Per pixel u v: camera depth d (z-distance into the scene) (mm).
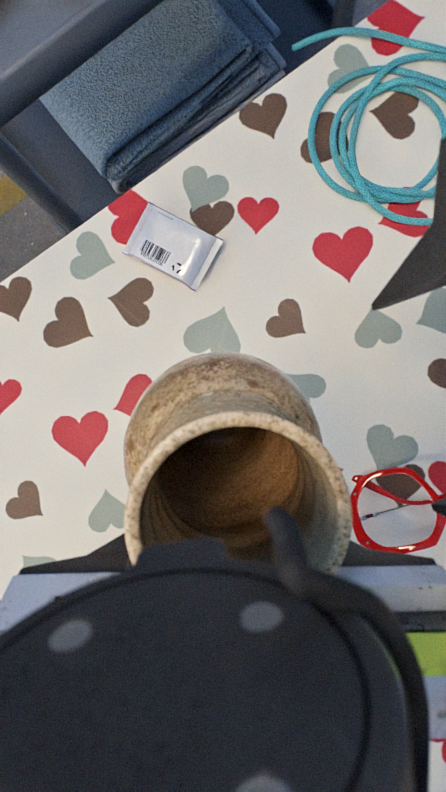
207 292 509
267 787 66
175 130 785
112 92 741
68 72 524
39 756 74
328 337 496
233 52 727
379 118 504
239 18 761
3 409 521
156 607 96
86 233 524
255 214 509
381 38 503
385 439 485
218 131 518
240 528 294
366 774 65
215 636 88
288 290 502
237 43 726
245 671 81
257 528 262
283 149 511
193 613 93
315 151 503
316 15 842
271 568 100
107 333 516
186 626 90
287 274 503
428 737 129
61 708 80
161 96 735
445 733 185
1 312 528
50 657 89
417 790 133
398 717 71
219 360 264
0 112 515
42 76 510
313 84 512
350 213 501
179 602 96
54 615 98
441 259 197
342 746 68
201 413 216
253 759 68
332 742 69
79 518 507
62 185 864
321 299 498
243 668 81
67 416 515
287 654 82
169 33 742
